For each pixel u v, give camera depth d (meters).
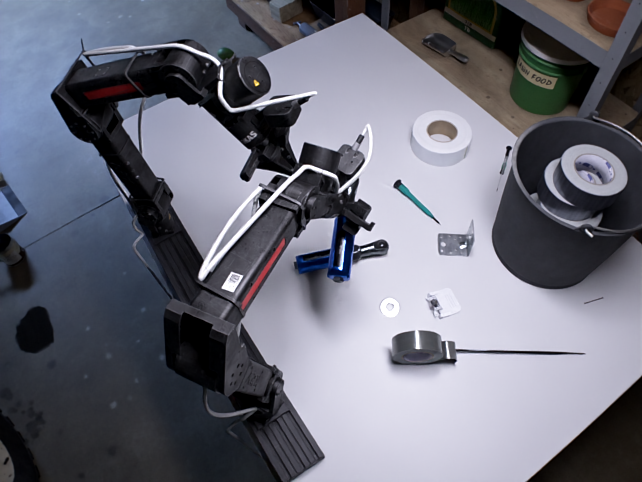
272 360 0.997
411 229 1.156
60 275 1.967
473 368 0.970
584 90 1.657
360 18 1.622
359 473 0.873
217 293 0.554
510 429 0.902
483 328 1.015
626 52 1.084
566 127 0.988
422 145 1.227
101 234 2.071
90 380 1.721
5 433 1.468
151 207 1.015
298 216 0.667
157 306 1.876
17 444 1.494
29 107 2.552
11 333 1.830
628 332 0.993
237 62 0.670
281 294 1.077
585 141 1.005
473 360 0.979
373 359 0.989
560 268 0.960
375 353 0.996
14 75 2.719
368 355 0.995
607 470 1.487
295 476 0.856
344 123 1.353
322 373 0.978
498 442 0.890
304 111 1.386
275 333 1.028
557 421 0.904
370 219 1.176
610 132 0.958
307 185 0.675
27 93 2.619
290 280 1.095
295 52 1.534
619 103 1.618
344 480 0.867
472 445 0.890
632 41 1.059
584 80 1.685
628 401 1.602
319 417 0.931
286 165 0.805
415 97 1.400
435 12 1.932
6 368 1.752
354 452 0.893
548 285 1.043
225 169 1.280
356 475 0.871
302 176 0.722
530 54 1.448
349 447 0.898
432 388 0.952
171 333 0.548
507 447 0.884
